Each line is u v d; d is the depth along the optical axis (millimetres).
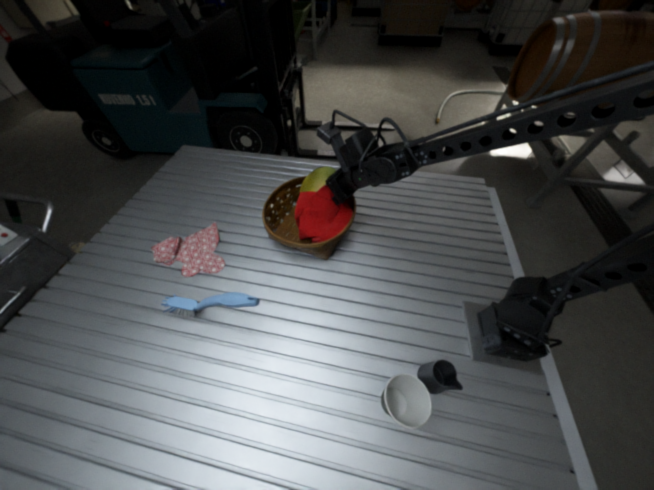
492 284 651
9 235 727
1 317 704
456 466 435
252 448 452
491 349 516
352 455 445
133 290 663
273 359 544
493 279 659
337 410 487
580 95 264
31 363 544
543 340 425
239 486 422
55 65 1774
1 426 475
